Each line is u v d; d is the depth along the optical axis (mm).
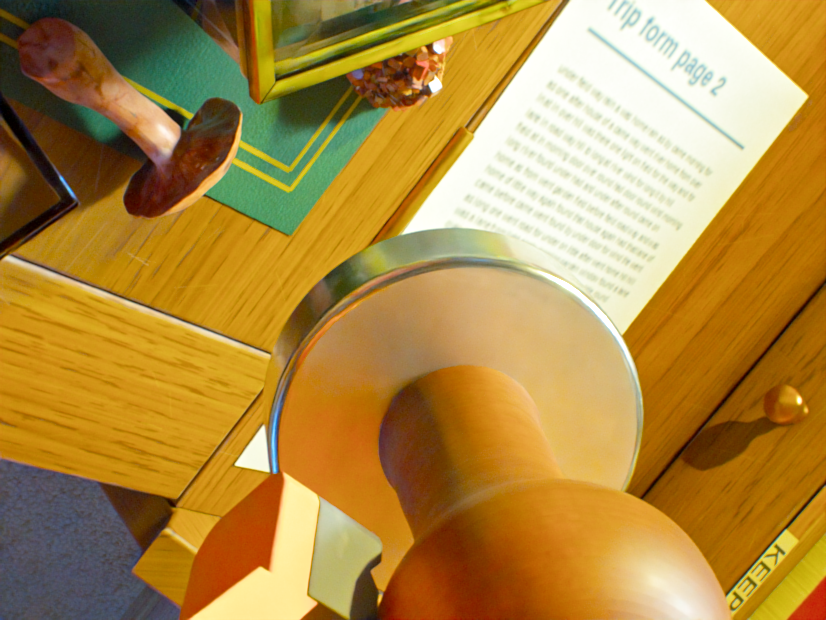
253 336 429
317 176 403
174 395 424
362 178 415
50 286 370
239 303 416
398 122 410
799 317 628
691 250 548
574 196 480
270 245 409
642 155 489
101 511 1641
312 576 148
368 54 290
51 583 1666
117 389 408
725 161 522
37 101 334
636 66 458
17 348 377
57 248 364
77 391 399
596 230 500
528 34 420
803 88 525
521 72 427
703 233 545
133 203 347
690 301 571
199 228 389
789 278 609
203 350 419
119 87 324
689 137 499
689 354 597
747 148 526
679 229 532
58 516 1602
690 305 573
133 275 385
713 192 530
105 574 1715
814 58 518
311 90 382
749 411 629
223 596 136
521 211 468
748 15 478
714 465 632
